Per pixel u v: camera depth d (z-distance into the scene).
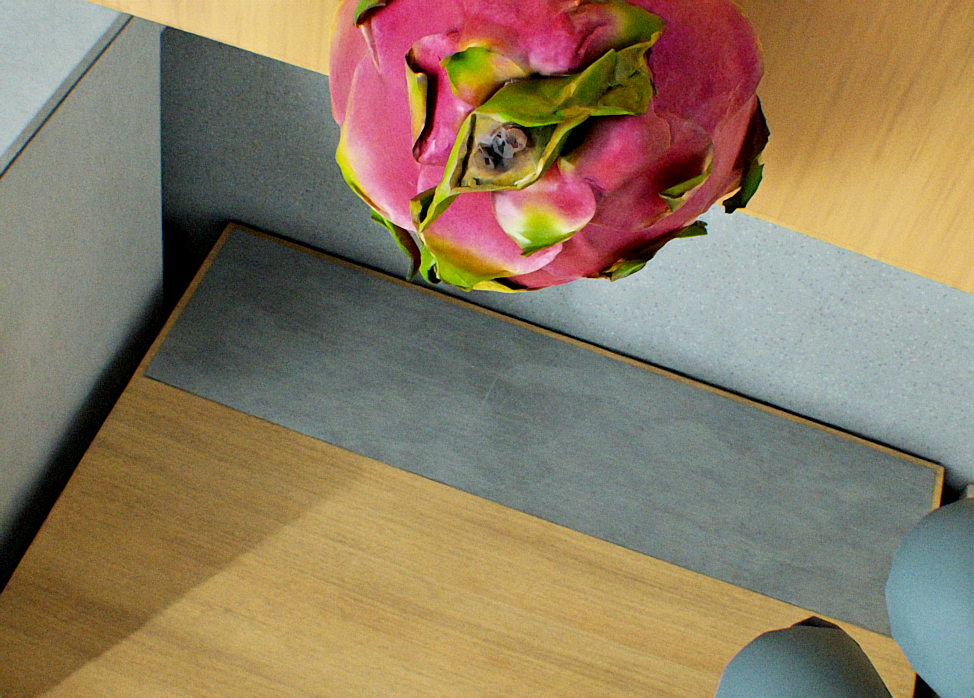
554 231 0.206
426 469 1.558
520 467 1.579
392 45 0.218
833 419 1.691
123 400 1.552
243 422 1.560
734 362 1.673
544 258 0.222
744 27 0.218
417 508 1.525
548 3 0.196
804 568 1.551
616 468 1.599
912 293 1.513
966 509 0.159
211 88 1.608
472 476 1.561
